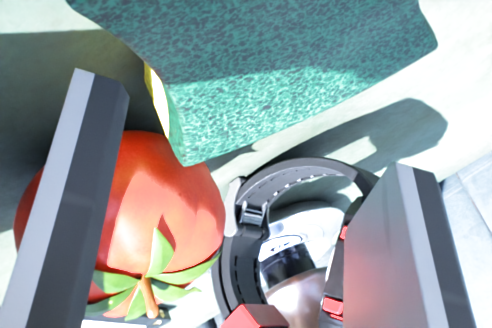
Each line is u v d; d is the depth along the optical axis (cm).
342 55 19.4
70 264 10.0
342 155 32.7
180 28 15.8
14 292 9.5
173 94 17.9
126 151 22.1
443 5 25.3
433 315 11.5
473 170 40.8
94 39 19.9
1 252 28.1
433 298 11.8
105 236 21.3
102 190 11.3
